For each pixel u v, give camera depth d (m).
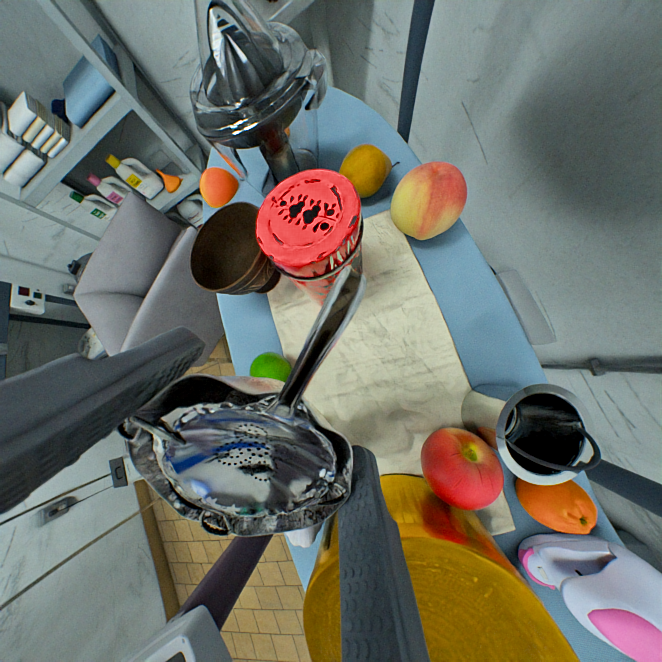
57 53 0.622
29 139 0.600
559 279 0.343
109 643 0.956
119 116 0.595
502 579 0.102
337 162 0.268
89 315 0.723
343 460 0.073
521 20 0.245
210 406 0.055
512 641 0.098
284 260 0.127
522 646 0.097
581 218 0.267
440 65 0.369
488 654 0.100
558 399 0.127
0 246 1.048
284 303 0.260
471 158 0.420
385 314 0.226
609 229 0.241
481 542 0.119
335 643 0.122
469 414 0.176
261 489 0.081
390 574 0.051
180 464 0.066
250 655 1.079
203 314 0.845
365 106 0.269
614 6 0.196
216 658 0.185
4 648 0.780
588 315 0.311
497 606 0.101
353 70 0.691
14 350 1.016
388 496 0.169
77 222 1.106
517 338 0.189
